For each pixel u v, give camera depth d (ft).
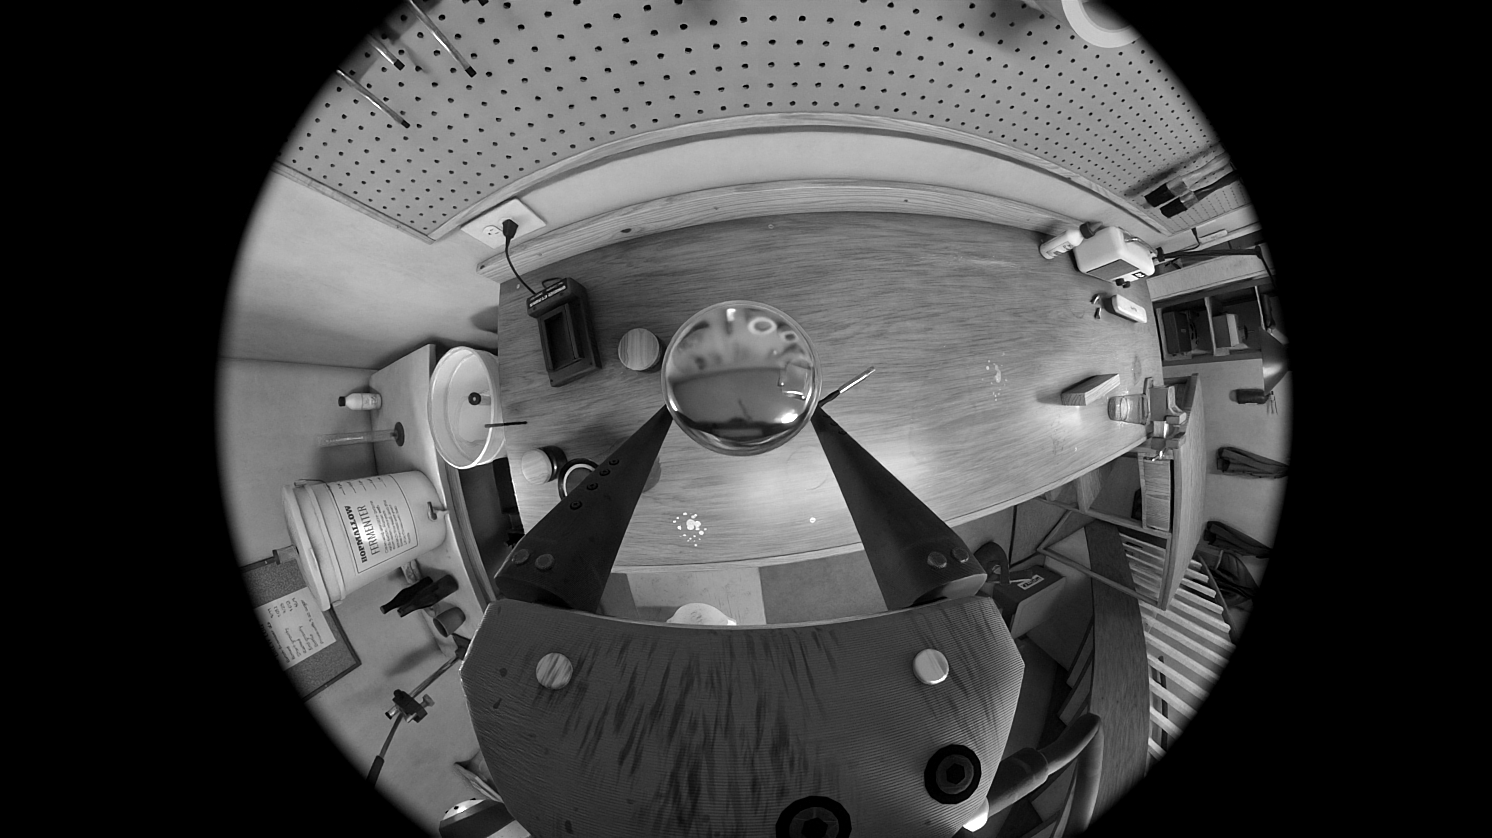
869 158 1.080
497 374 1.758
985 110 0.596
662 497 1.503
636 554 1.511
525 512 1.517
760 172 1.177
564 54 0.361
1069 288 1.449
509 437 1.511
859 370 1.482
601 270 1.489
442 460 1.932
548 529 0.190
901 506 0.231
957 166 1.048
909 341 1.476
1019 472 1.478
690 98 0.649
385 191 0.424
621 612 4.529
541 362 1.501
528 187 0.825
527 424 1.508
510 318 1.500
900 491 0.252
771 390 0.393
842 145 1.002
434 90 0.240
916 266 1.468
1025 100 0.472
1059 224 1.272
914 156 1.031
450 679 1.806
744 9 0.346
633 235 1.449
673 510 1.504
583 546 0.189
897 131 0.883
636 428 1.499
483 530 3.553
